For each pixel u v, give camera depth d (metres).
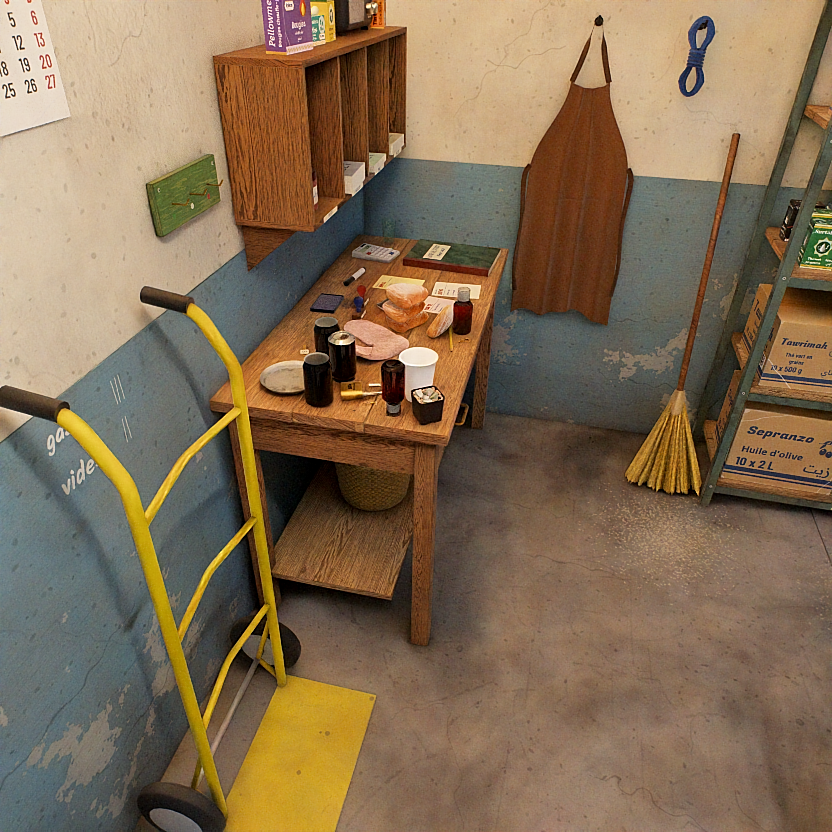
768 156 2.148
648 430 2.805
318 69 1.549
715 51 2.026
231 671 1.848
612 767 1.646
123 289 1.204
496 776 1.623
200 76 1.348
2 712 1.053
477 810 1.557
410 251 2.321
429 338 1.840
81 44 1.020
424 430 1.479
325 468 2.308
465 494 2.479
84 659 1.241
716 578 2.160
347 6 1.724
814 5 1.912
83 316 1.111
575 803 1.574
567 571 2.174
